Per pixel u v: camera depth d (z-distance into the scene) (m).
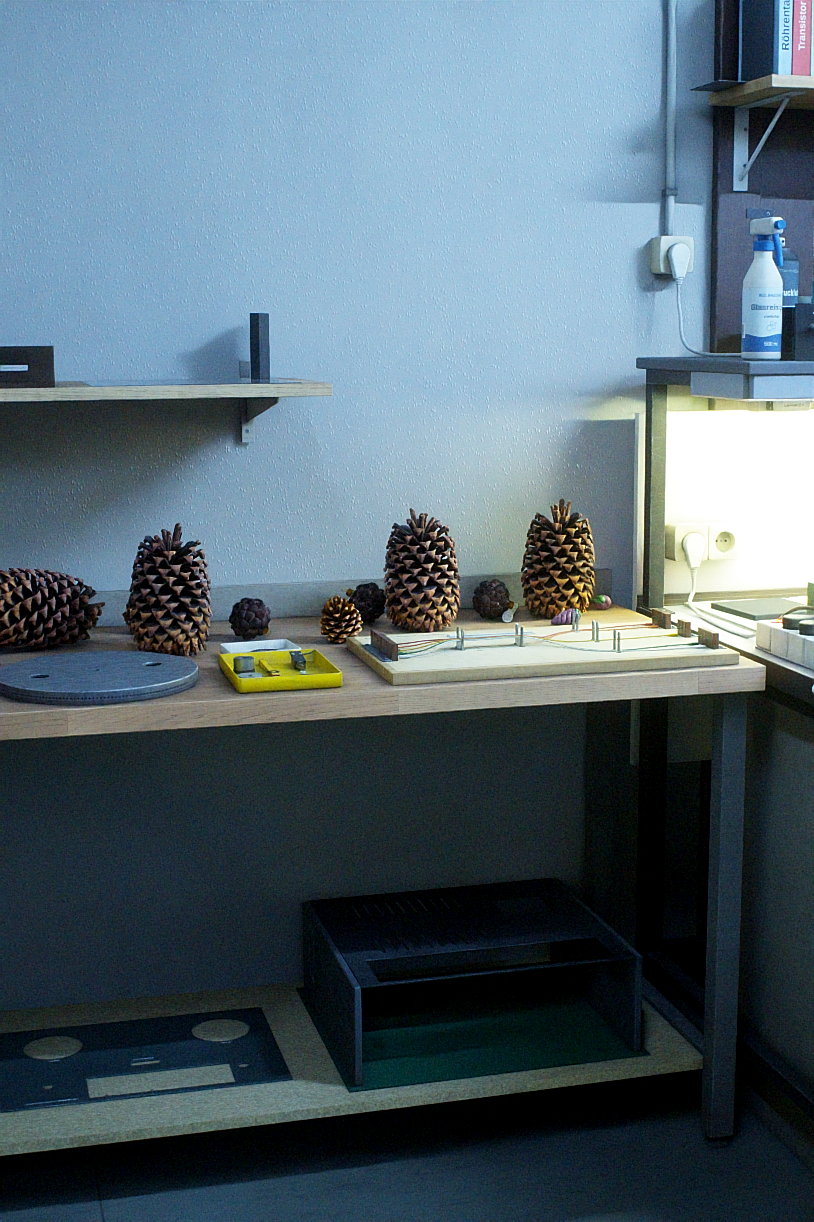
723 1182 2.558
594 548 3.098
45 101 2.727
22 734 2.232
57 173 2.750
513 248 2.970
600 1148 2.672
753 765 2.727
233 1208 2.492
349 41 2.839
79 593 2.644
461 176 2.925
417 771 3.076
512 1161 2.632
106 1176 2.588
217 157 2.813
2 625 2.601
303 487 2.939
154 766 2.948
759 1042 2.713
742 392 2.590
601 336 3.038
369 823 3.068
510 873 3.156
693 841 3.246
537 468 3.045
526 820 3.148
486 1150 2.669
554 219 2.981
